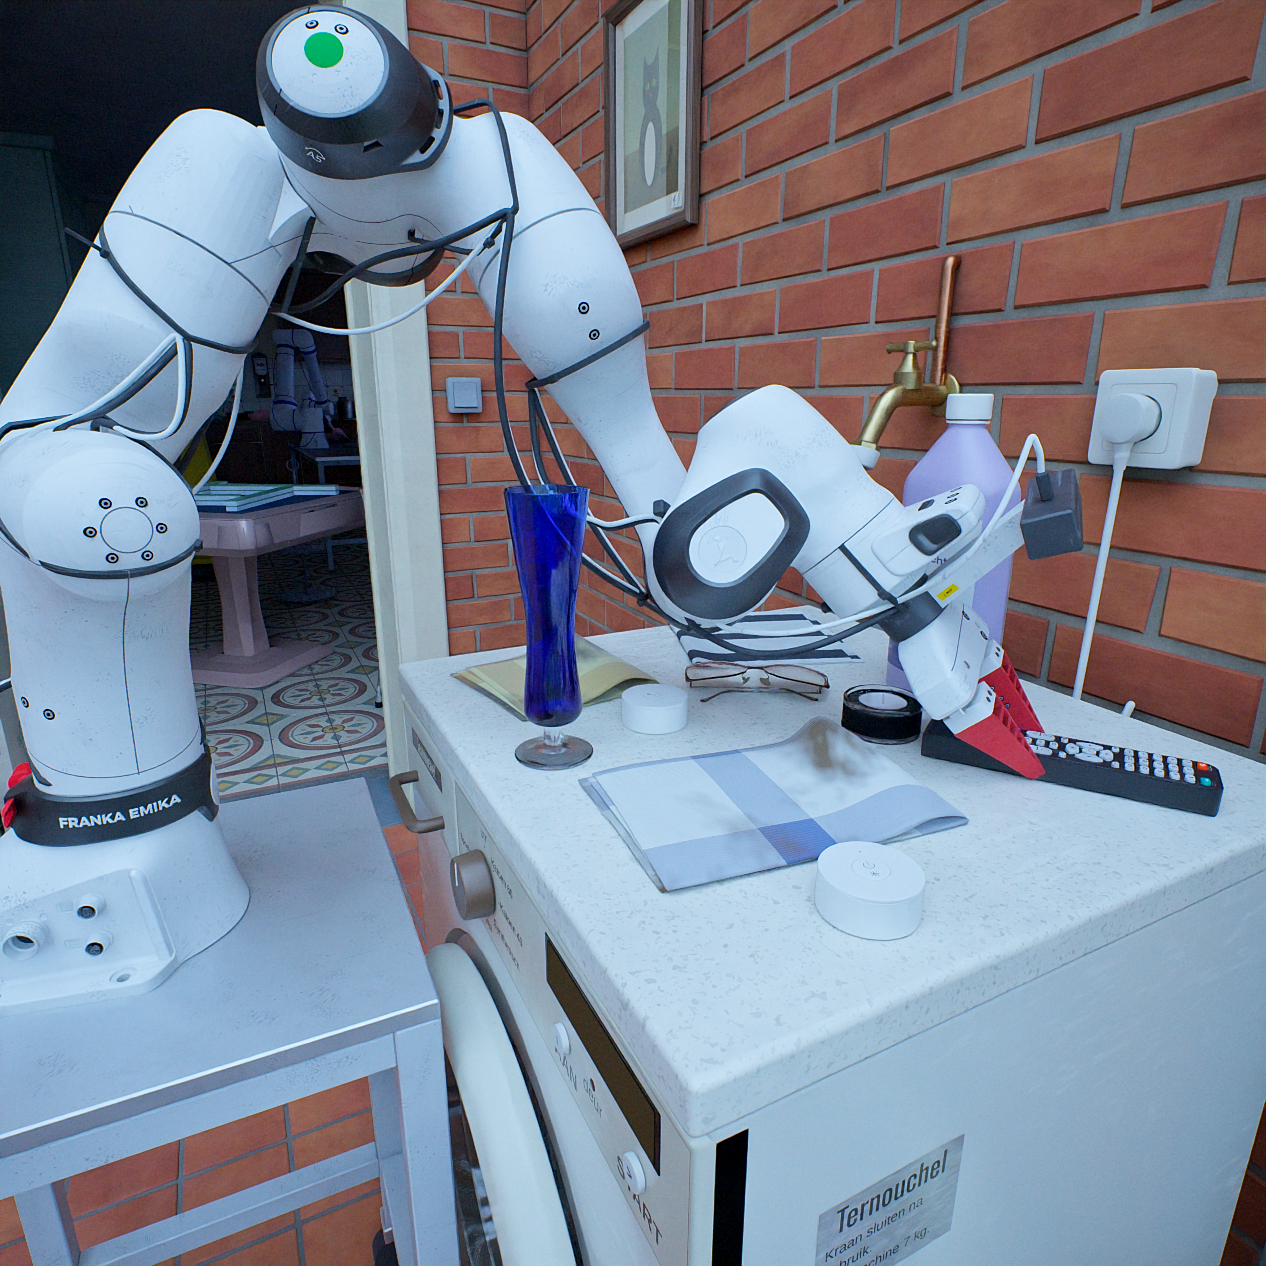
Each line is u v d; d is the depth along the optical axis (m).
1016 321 0.821
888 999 0.372
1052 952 0.424
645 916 0.429
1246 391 0.649
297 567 5.409
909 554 0.549
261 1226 1.118
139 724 0.562
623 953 0.400
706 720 0.687
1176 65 0.662
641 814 0.517
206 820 0.625
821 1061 0.356
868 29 0.944
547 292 0.554
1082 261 0.751
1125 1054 0.498
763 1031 0.351
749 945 0.406
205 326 0.545
